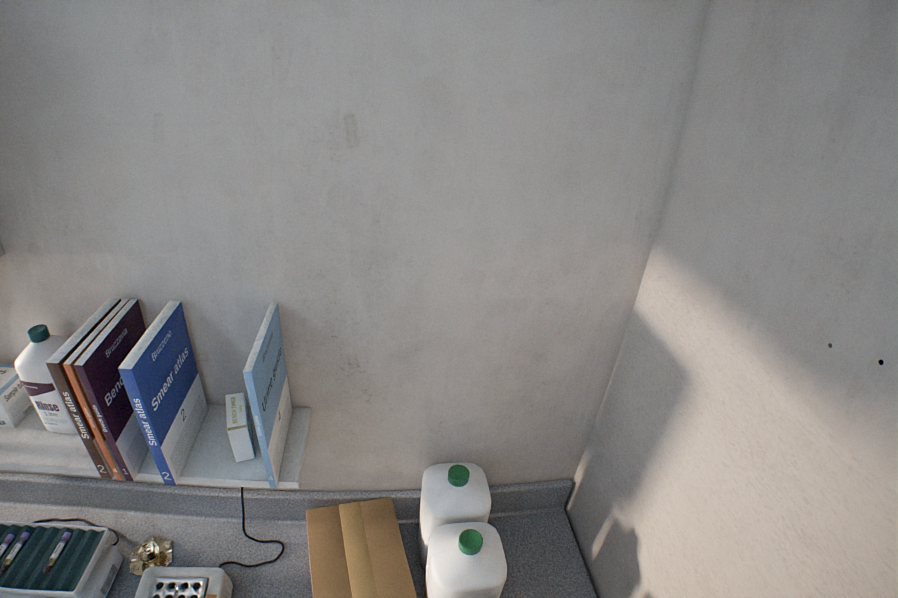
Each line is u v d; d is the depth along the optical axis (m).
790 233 0.482
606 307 0.844
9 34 0.471
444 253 0.741
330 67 0.581
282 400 0.747
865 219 0.380
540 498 1.071
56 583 0.649
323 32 0.557
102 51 0.508
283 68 0.570
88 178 0.584
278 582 0.841
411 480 0.996
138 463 0.643
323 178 0.653
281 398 0.739
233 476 0.674
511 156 0.680
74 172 0.575
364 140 0.636
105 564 0.740
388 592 0.759
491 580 0.691
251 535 0.930
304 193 0.658
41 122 0.532
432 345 0.824
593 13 0.593
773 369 0.503
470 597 0.694
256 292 0.721
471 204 0.708
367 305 0.765
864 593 0.346
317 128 0.617
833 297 0.419
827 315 0.426
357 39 0.569
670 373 0.725
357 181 0.663
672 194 0.730
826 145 0.423
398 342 0.809
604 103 0.660
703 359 0.642
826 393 0.421
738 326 0.571
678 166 0.711
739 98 0.558
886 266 0.357
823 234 0.433
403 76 0.602
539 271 0.784
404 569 0.807
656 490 0.735
